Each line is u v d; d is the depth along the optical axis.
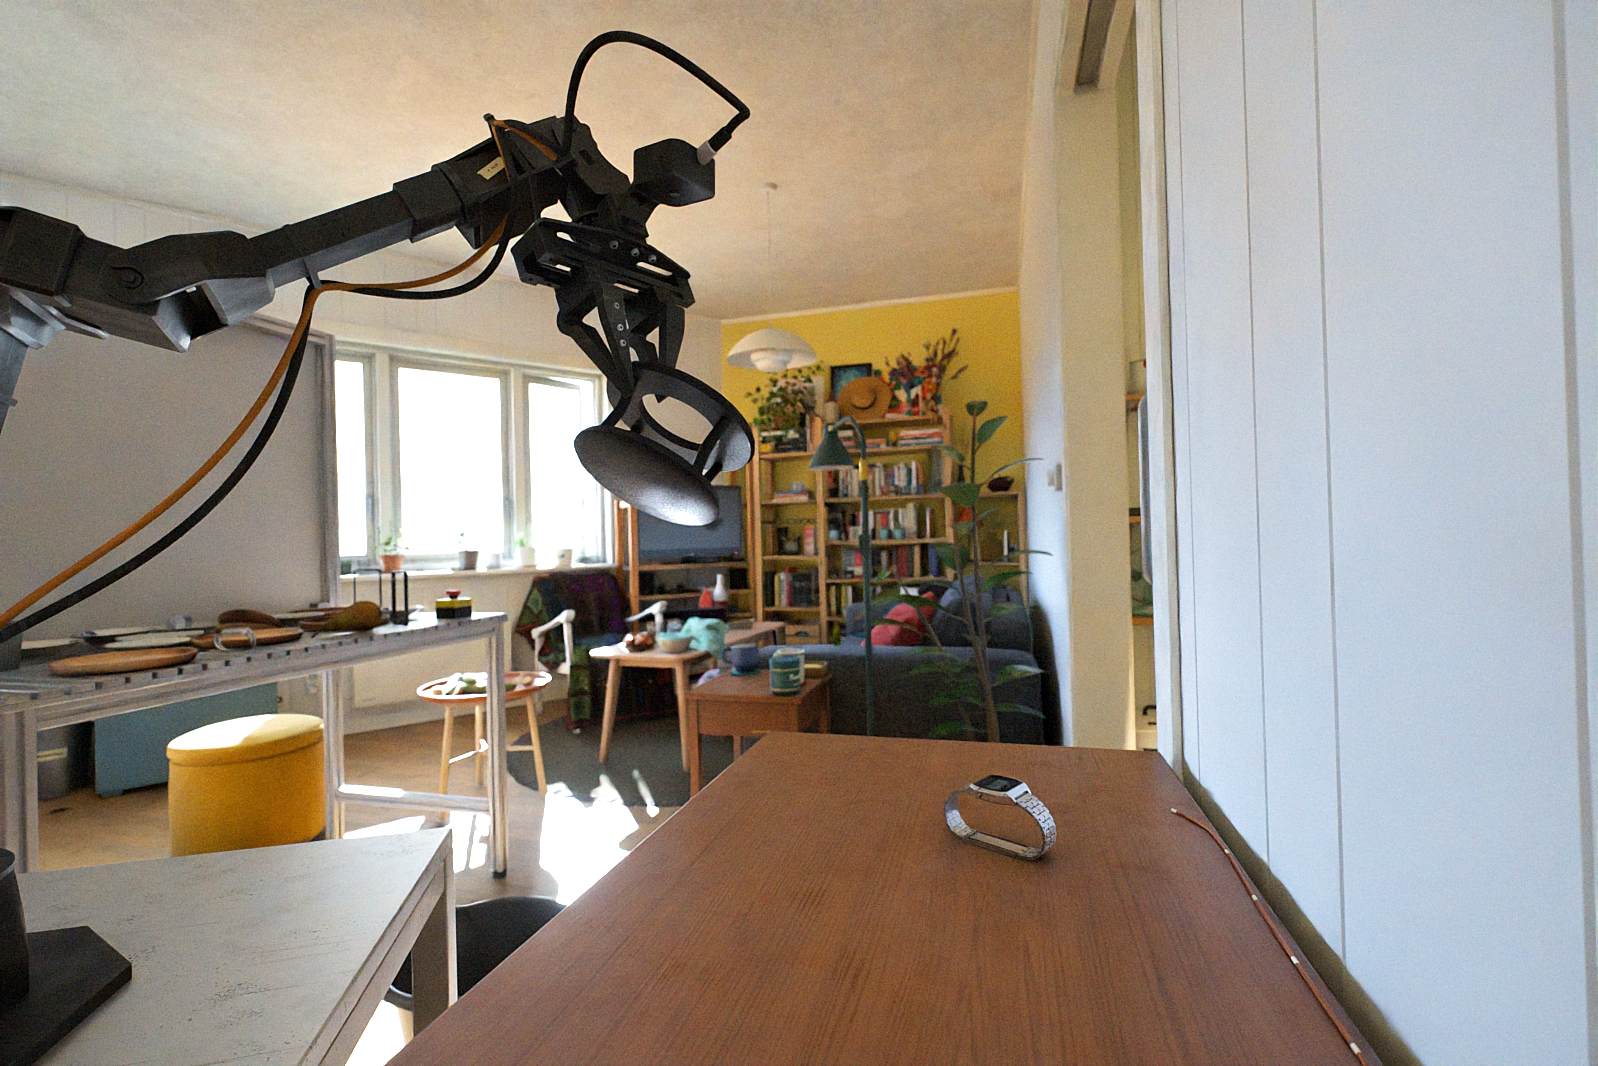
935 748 0.684
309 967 0.430
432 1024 0.308
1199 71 0.537
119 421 1.765
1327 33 0.332
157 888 0.535
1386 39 0.283
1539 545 0.210
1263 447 0.428
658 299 0.557
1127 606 1.625
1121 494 1.628
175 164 2.970
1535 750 0.214
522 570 4.227
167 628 1.786
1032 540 3.767
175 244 0.398
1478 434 0.235
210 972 0.427
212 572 1.964
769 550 5.135
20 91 2.477
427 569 4.025
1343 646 0.333
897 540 4.617
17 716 1.078
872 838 0.486
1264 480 0.427
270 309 3.577
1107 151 1.637
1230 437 0.488
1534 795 0.215
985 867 0.439
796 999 0.319
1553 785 0.207
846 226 3.733
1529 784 0.217
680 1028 0.302
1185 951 0.347
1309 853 0.378
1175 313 0.629
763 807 0.546
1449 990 0.259
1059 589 2.028
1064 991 0.320
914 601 1.913
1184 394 0.606
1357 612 0.319
